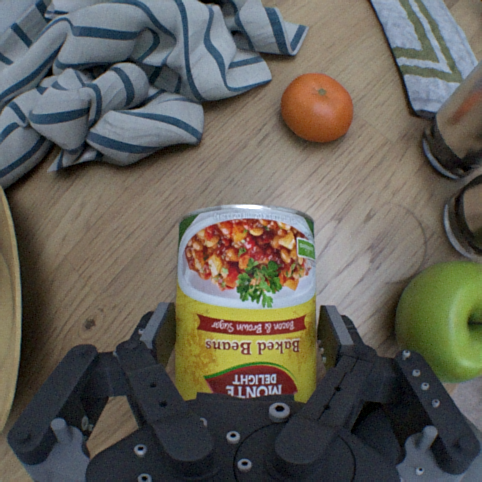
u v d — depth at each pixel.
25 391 0.212
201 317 0.148
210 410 0.091
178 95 0.246
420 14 0.252
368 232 0.222
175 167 0.242
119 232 0.234
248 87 0.238
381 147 0.235
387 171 0.230
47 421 0.077
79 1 0.194
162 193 0.238
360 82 0.249
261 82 0.245
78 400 0.096
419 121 0.238
